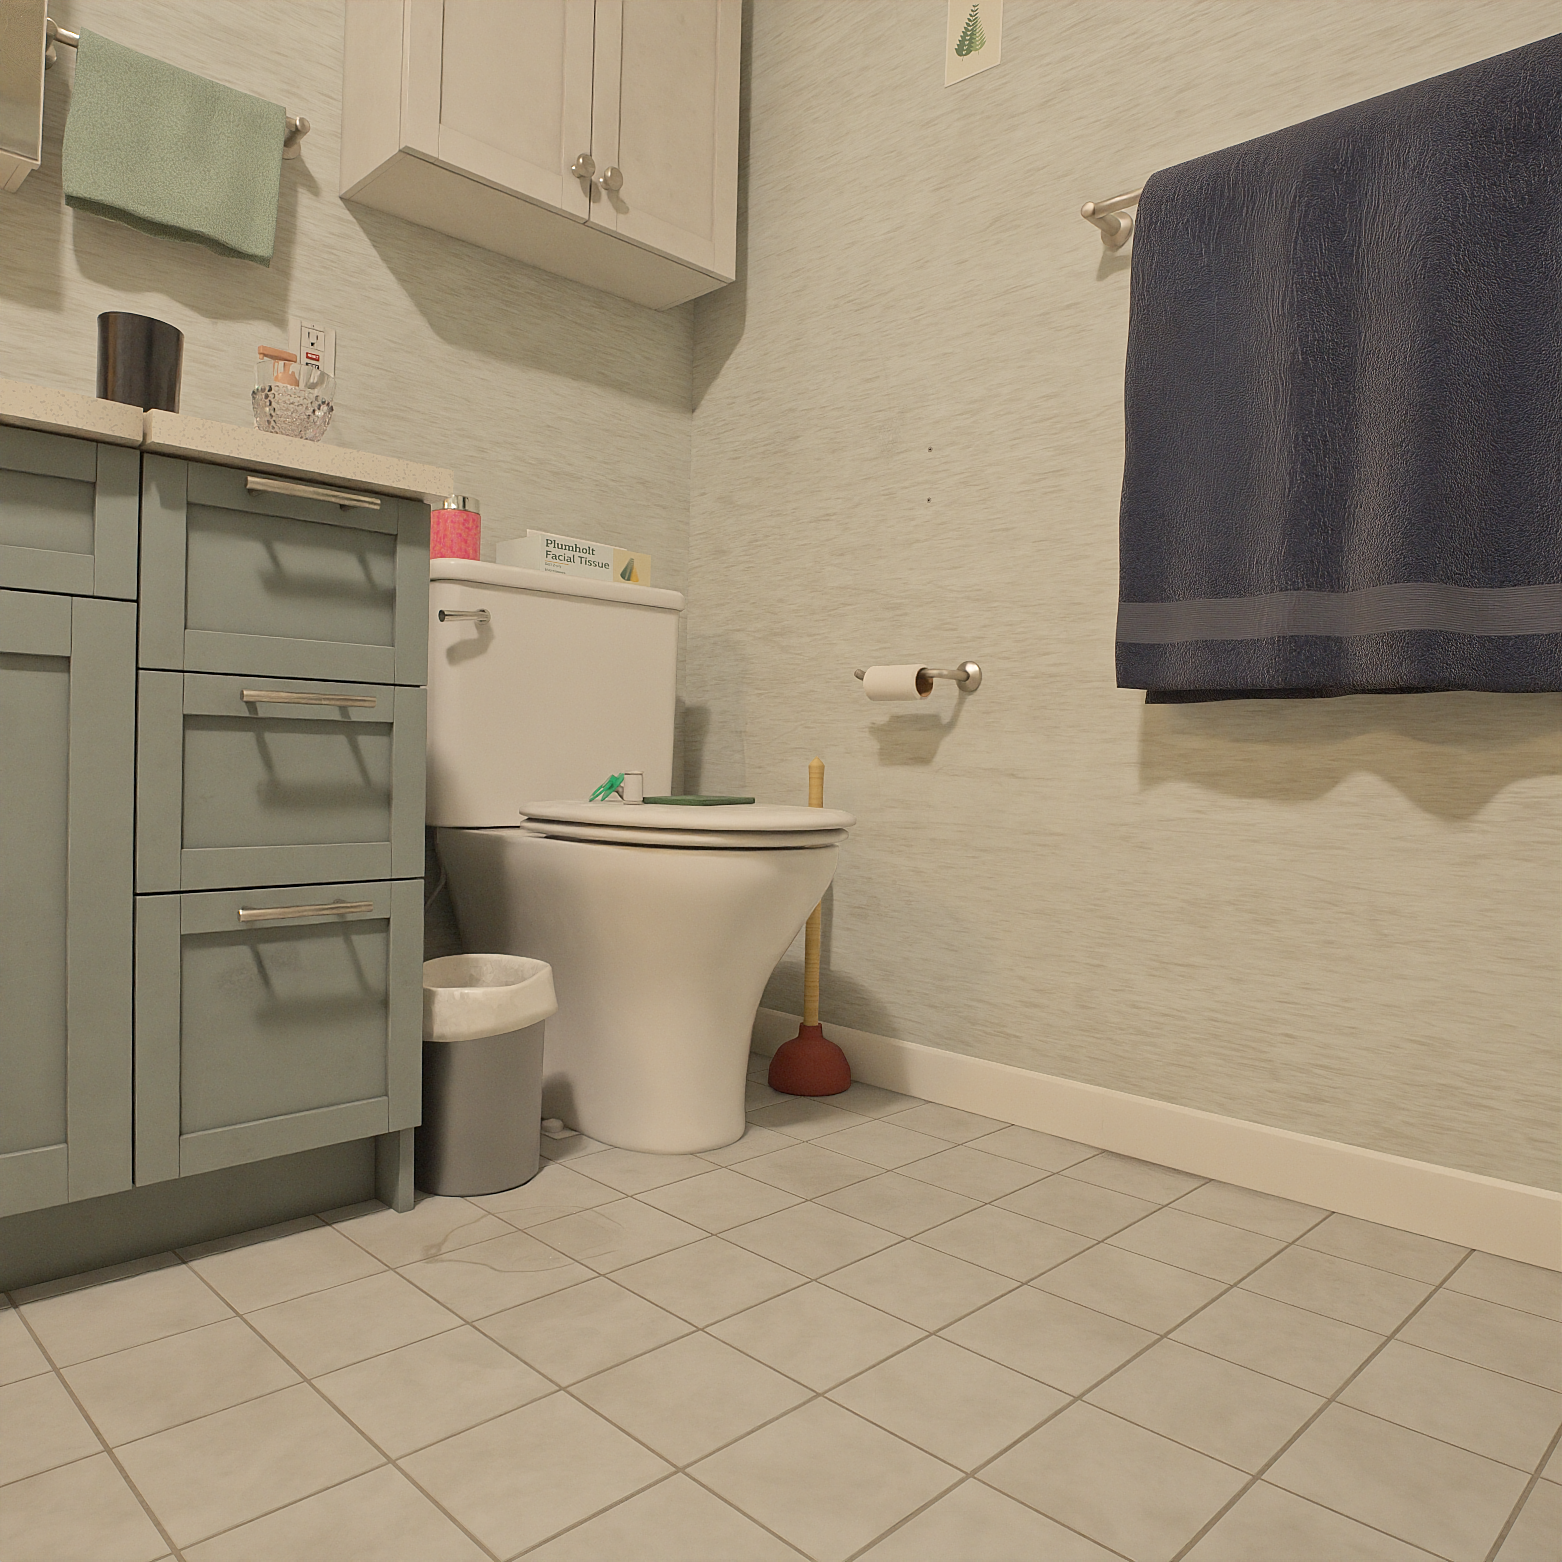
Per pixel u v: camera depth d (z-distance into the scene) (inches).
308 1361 38.72
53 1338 39.53
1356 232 50.13
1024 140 66.63
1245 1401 37.50
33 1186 40.64
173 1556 28.89
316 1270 45.64
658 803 60.99
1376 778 53.10
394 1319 41.86
